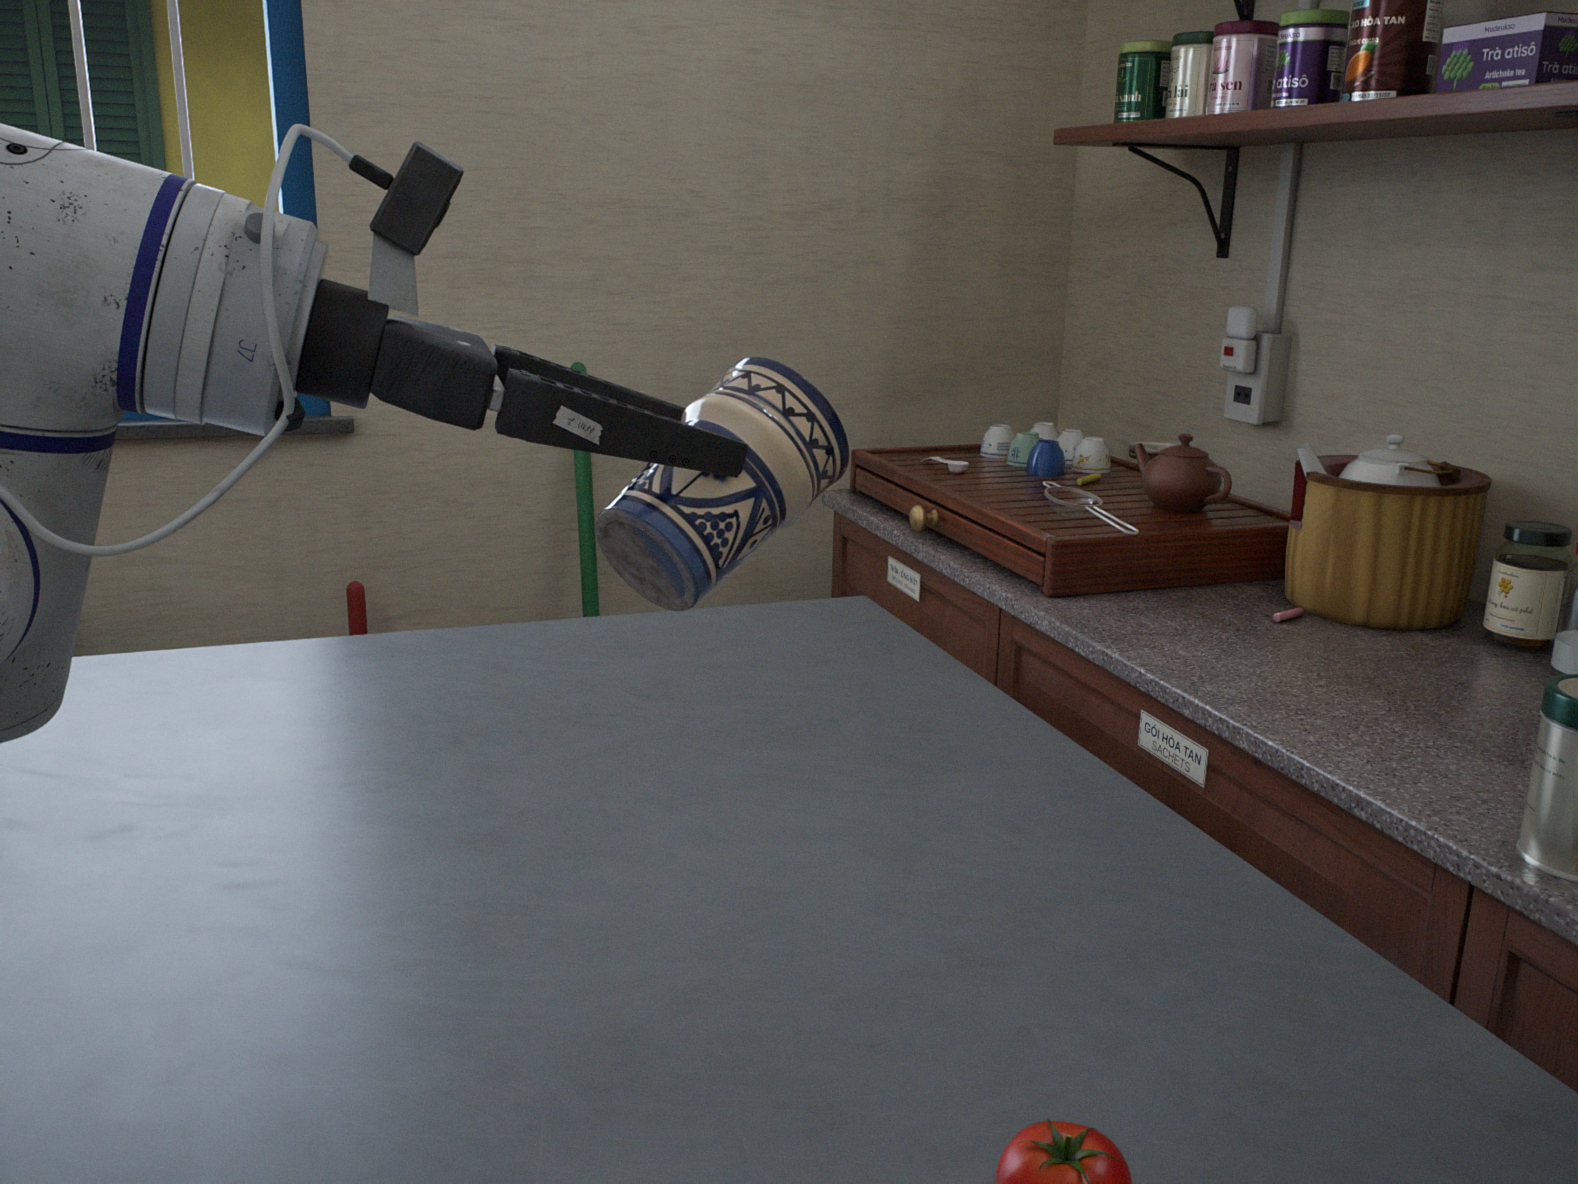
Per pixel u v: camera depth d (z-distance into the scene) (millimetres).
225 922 852
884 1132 670
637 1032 747
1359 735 1113
